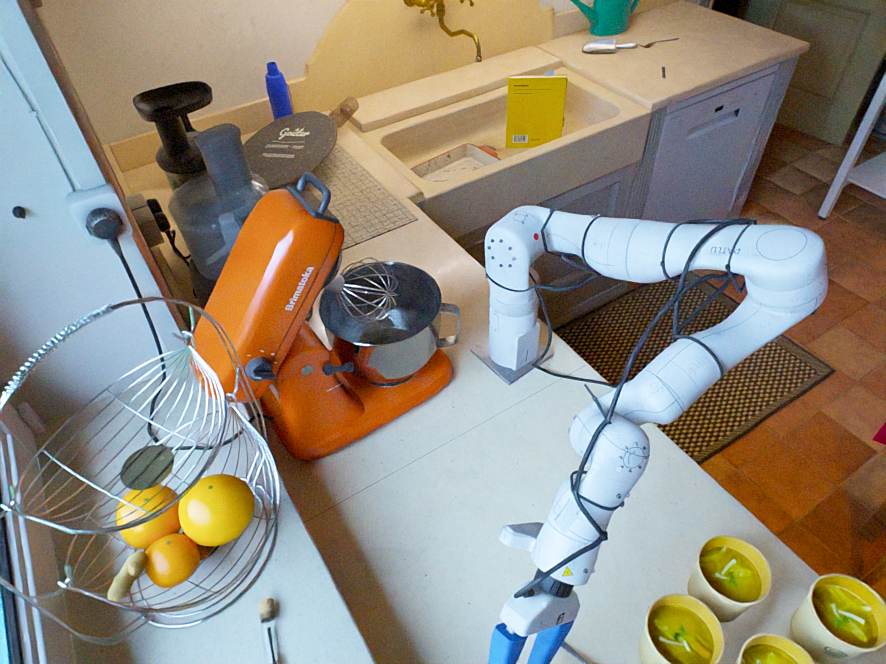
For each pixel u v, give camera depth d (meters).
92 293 0.945
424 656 0.868
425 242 1.537
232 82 1.872
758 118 2.462
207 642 0.780
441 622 0.900
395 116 2.013
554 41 2.403
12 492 0.564
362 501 1.042
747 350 0.757
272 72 1.805
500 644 0.711
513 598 0.735
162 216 1.315
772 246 0.743
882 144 3.468
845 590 0.844
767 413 2.210
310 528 1.012
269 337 0.904
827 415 2.205
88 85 1.671
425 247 1.523
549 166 1.909
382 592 0.934
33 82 0.733
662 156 2.261
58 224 0.857
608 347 2.464
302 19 1.873
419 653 0.871
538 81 1.963
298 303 0.897
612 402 0.719
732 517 0.995
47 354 0.552
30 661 0.644
